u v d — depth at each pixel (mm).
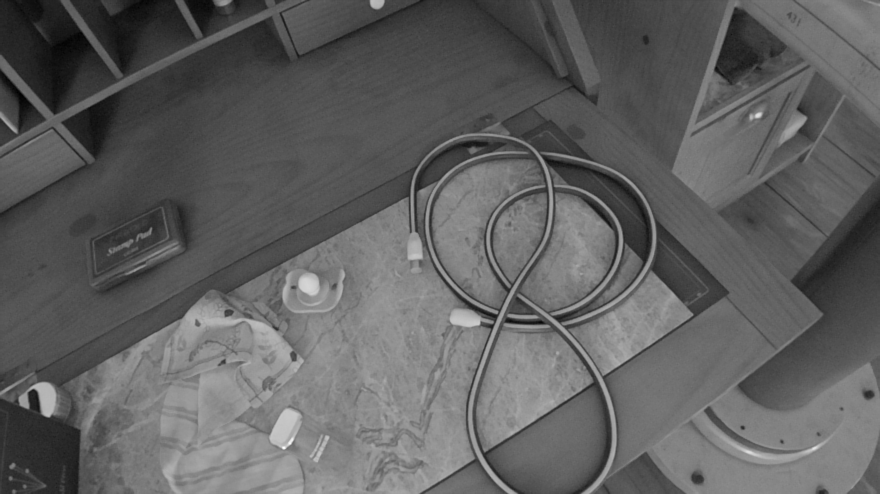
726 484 935
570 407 374
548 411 374
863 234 563
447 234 466
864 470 899
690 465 965
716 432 942
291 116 587
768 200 1308
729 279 409
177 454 372
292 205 515
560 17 514
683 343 387
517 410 374
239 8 589
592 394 376
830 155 1356
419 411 384
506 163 501
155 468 385
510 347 400
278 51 661
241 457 379
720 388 365
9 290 510
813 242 1225
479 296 428
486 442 365
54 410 402
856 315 614
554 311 403
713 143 957
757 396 905
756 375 875
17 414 346
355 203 505
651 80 854
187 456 385
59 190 582
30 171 562
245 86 631
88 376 437
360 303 440
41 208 571
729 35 921
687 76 775
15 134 529
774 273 405
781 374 811
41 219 560
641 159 485
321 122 575
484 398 382
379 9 652
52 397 408
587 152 499
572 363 387
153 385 425
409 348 412
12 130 535
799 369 767
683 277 415
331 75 617
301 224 500
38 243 540
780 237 1247
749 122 921
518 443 365
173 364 430
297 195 521
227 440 388
